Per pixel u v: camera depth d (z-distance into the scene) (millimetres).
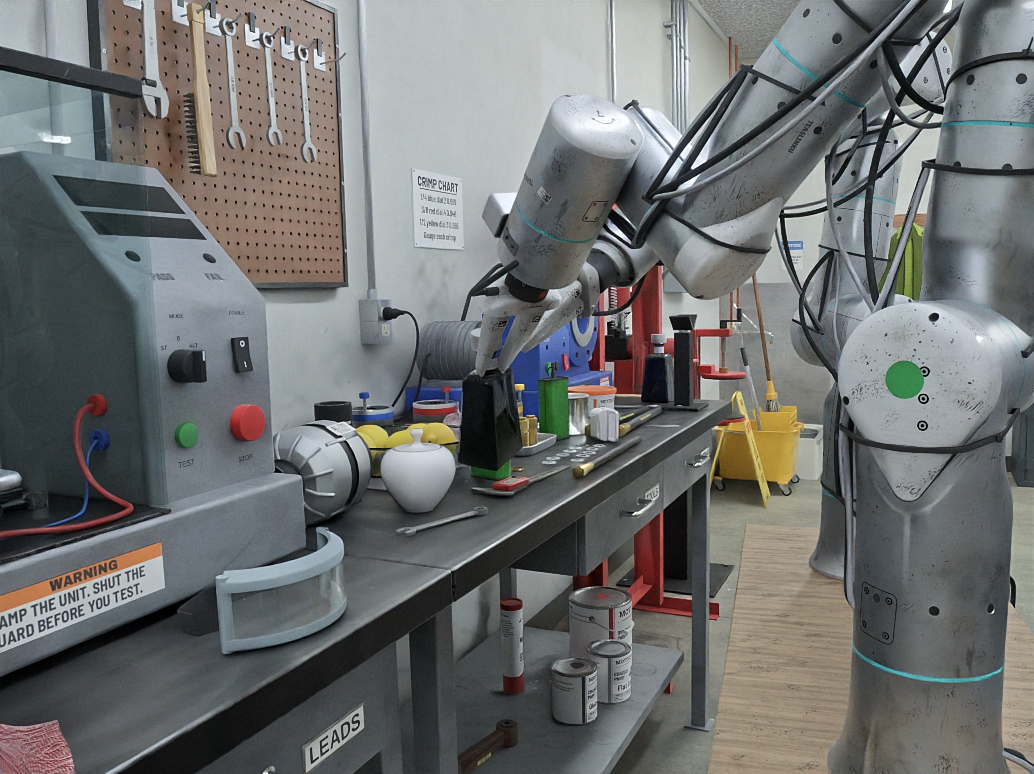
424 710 1031
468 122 2432
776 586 1259
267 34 1592
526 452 1566
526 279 936
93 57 1318
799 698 912
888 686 707
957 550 669
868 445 692
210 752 620
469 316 2468
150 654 727
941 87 1227
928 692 687
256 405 963
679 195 796
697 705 2334
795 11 746
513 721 1906
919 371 655
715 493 5023
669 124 910
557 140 824
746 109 776
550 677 2233
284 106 1701
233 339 923
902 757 701
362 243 1993
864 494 722
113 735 589
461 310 2425
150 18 1349
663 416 2023
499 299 987
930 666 684
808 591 1234
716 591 3368
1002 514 674
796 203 5730
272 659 714
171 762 587
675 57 4172
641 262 1192
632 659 2328
